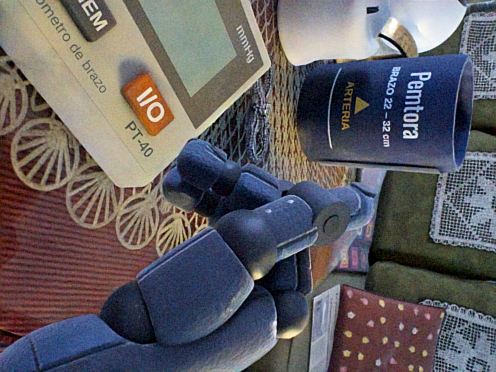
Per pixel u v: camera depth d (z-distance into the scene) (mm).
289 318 143
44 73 184
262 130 335
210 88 236
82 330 118
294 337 1226
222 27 228
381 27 367
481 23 1636
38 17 170
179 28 212
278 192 167
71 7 172
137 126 213
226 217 136
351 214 149
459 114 408
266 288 149
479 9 601
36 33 171
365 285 1657
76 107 194
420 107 342
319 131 397
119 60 197
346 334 1402
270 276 148
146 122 210
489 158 1533
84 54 186
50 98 195
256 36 247
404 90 351
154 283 124
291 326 143
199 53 224
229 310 128
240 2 232
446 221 1545
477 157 1548
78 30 181
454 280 1522
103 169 227
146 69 207
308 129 402
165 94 218
